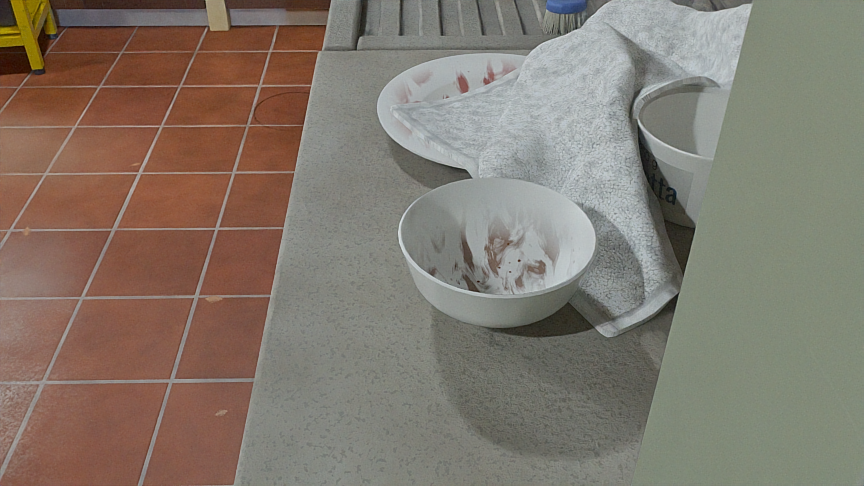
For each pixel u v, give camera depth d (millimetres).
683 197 577
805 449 182
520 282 536
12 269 1960
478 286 532
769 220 199
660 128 632
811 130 178
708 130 637
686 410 261
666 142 641
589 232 507
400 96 716
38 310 1848
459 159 622
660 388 288
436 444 442
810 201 179
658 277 519
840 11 165
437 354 493
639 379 478
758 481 207
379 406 462
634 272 528
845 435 165
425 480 424
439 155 637
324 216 604
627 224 537
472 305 466
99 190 2221
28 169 2301
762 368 204
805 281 181
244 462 432
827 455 172
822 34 173
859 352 159
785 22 190
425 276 471
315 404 463
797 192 185
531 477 425
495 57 772
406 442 443
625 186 545
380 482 423
